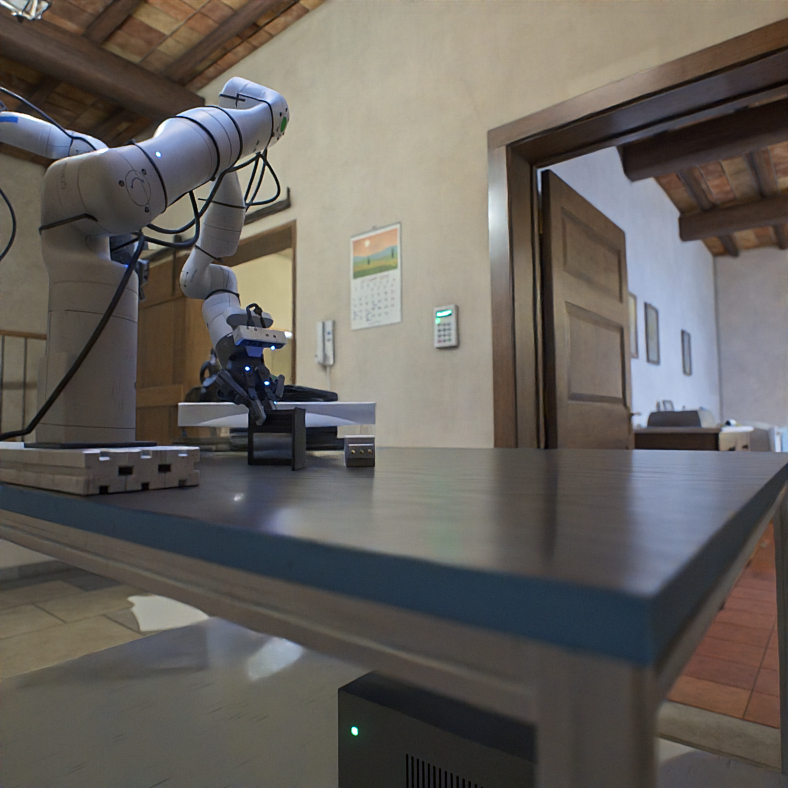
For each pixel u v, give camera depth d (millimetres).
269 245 3272
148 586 413
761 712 1826
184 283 1028
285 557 305
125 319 617
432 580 244
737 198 4681
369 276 2576
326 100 2826
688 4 1754
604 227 2802
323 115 2835
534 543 279
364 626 291
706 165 4073
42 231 602
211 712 1430
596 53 1941
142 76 3235
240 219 1012
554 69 2040
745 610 2854
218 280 1046
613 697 204
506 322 2107
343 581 277
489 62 2220
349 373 2638
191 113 762
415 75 2461
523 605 217
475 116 2252
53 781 1137
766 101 3249
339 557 280
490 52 2219
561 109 2000
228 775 1163
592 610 201
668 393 4277
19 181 4472
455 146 2308
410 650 267
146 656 1789
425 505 422
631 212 3721
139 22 2987
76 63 2948
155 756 1232
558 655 218
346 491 522
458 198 2288
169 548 379
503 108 2171
